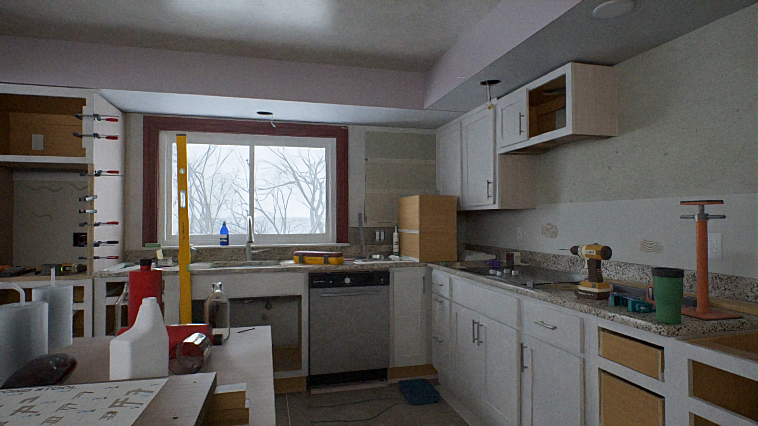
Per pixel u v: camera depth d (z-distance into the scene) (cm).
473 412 284.2
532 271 274.3
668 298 139.3
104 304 282.9
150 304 88.7
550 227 296.8
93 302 283.3
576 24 191.2
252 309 368.9
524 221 326.6
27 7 233.9
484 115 318.8
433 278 328.0
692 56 198.4
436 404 301.5
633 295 191.6
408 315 335.6
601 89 237.5
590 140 260.5
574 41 209.6
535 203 312.5
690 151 199.2
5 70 268.5
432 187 413.9
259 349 123.8
